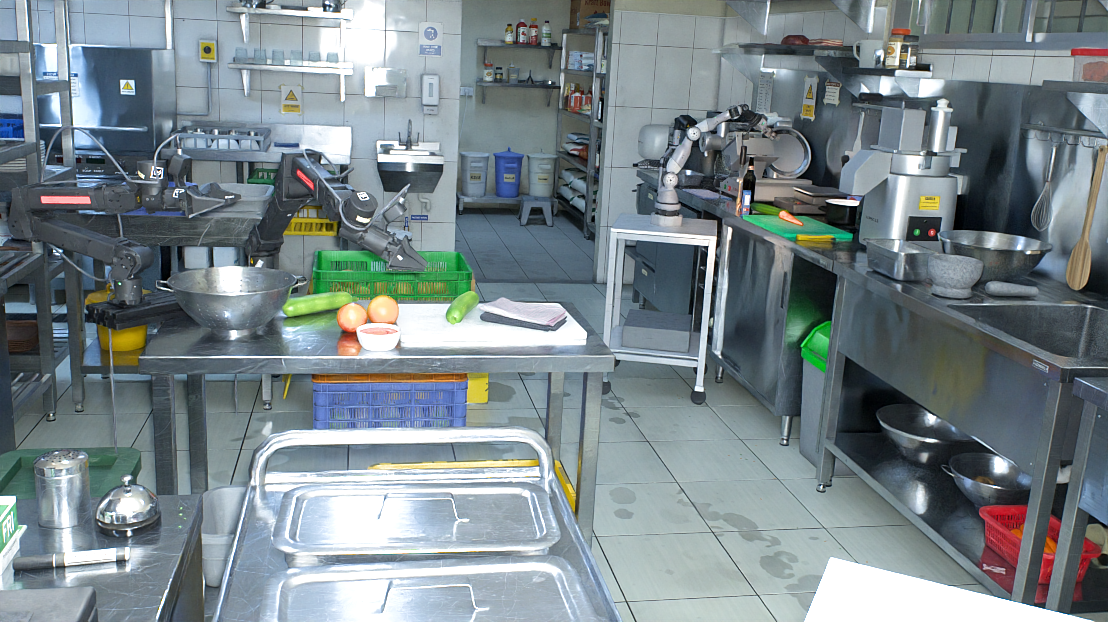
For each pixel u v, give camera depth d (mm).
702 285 5167
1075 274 3198
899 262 3264
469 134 9719
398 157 6090
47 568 1278
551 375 2787
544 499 1250
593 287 6780
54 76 5296
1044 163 3490
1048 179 3338
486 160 9462
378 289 3941
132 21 5970
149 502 1387
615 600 2896
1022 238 3485
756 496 3645
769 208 4546
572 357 2303
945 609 953
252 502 1422
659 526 3369
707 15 6586
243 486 2647
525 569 1088
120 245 2318
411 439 1503
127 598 1221
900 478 3315
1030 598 2565
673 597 2930
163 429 2193
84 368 4041
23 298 5734
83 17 5917
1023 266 3266
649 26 6533
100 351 4228
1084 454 2343
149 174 2268
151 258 2367
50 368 3919
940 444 3321
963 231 3554
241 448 3821
